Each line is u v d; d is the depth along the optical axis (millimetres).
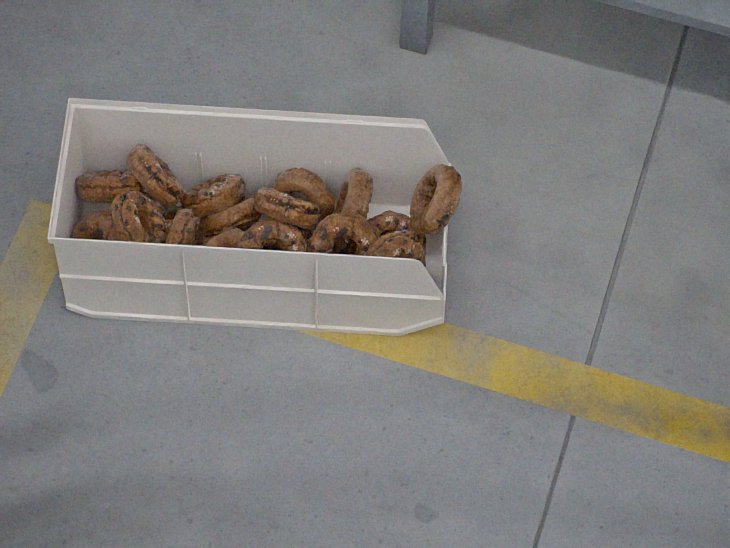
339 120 2867
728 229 3006
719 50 3161
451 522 2775
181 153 2940
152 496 2786
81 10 3176
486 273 2963
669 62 3149
